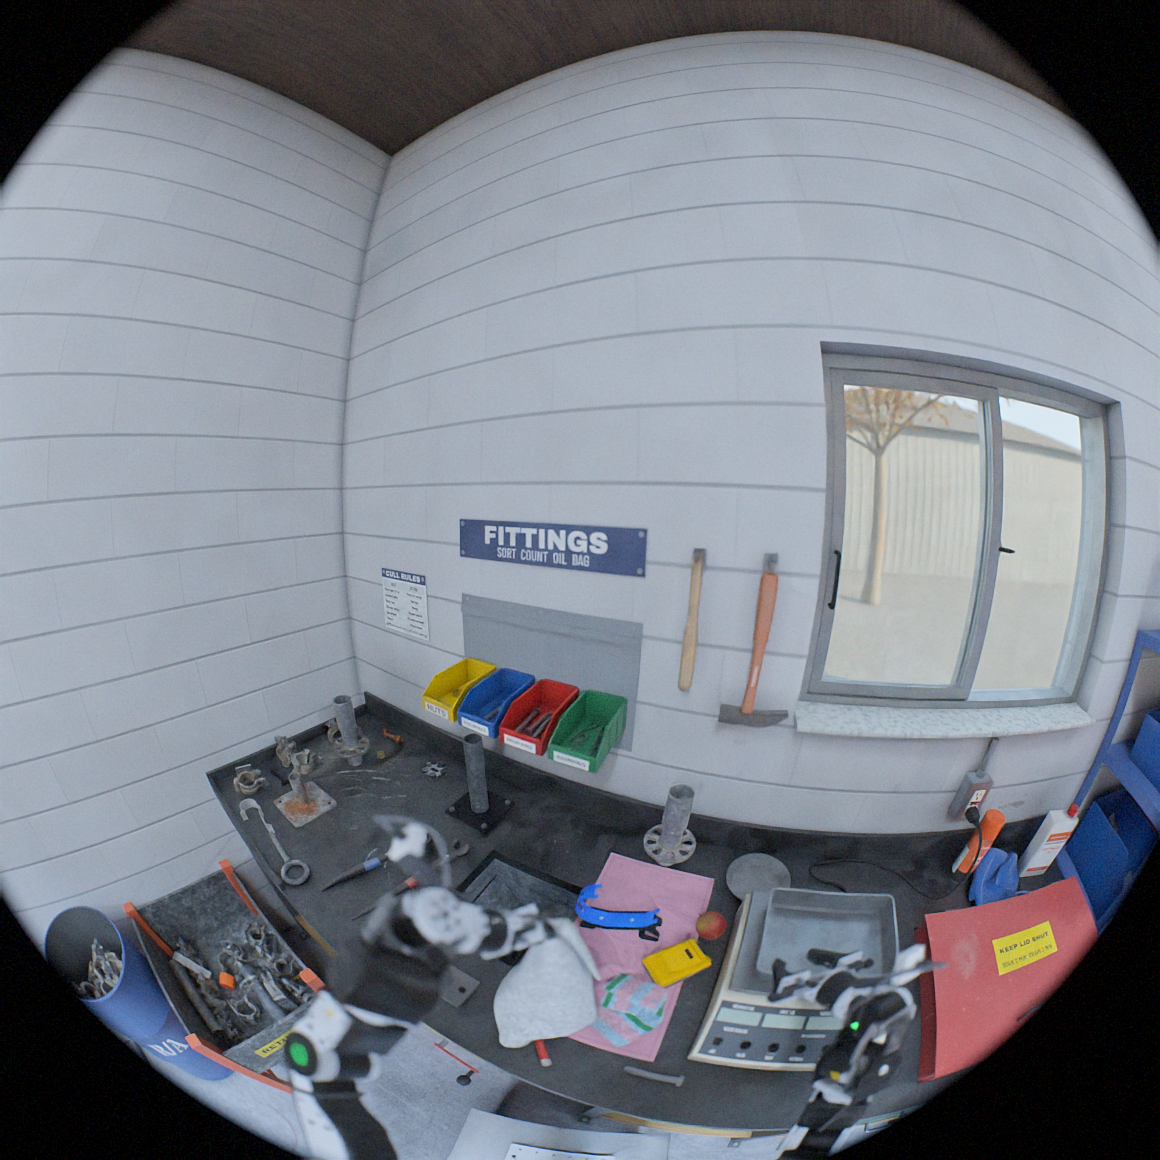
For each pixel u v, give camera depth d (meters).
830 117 0.417
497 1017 0.312
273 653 1.018
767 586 0.631
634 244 0.711
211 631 0.824
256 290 0.813
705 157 0.595
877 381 0.583
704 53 0.492
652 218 0.682
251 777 0.766
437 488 1.026
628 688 0.822
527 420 0.877
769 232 0.576
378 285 1.107
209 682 0.802
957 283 0.399
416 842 0.307
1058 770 0.287
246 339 0.833
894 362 0.553
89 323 0.361
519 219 0.833
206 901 0.527
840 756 0.611
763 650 0.646
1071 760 0.264
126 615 0.578
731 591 0.707
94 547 0.493
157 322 0.557
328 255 1.007
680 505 0.739
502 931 0.269
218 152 0.471
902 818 0.526
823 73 0.363
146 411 0.597
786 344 0.606
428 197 0.980
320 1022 0.111
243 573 0.928
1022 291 0.304
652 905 0.579
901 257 0.452
